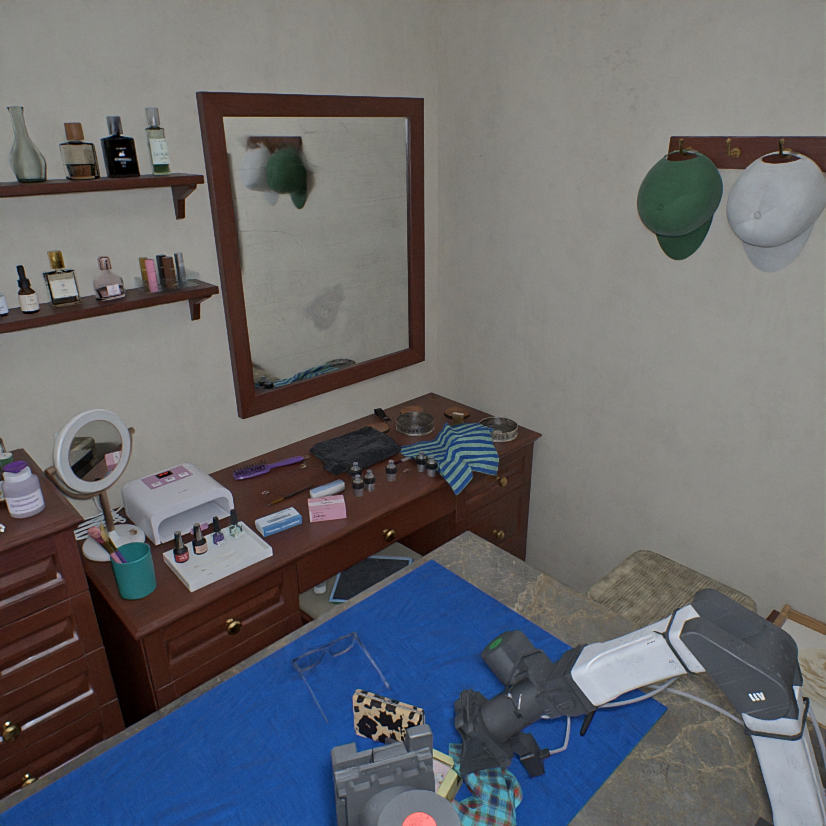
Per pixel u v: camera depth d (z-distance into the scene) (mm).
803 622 1610
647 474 1905
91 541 1540
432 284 2305
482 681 1236
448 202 2172
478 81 1948
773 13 1361
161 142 1466
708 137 1508
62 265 1407
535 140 1863
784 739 712
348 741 1118
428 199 2176
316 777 1056
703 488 1786
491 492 2041
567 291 1928
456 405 2326
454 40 1970
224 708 1185
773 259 1485
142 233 1573
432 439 2074
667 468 1851
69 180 1372
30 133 1360
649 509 1934
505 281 2090
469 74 1965
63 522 1226
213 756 1094
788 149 1394
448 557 1596
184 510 1577
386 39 1885
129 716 1695
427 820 437
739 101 1454
